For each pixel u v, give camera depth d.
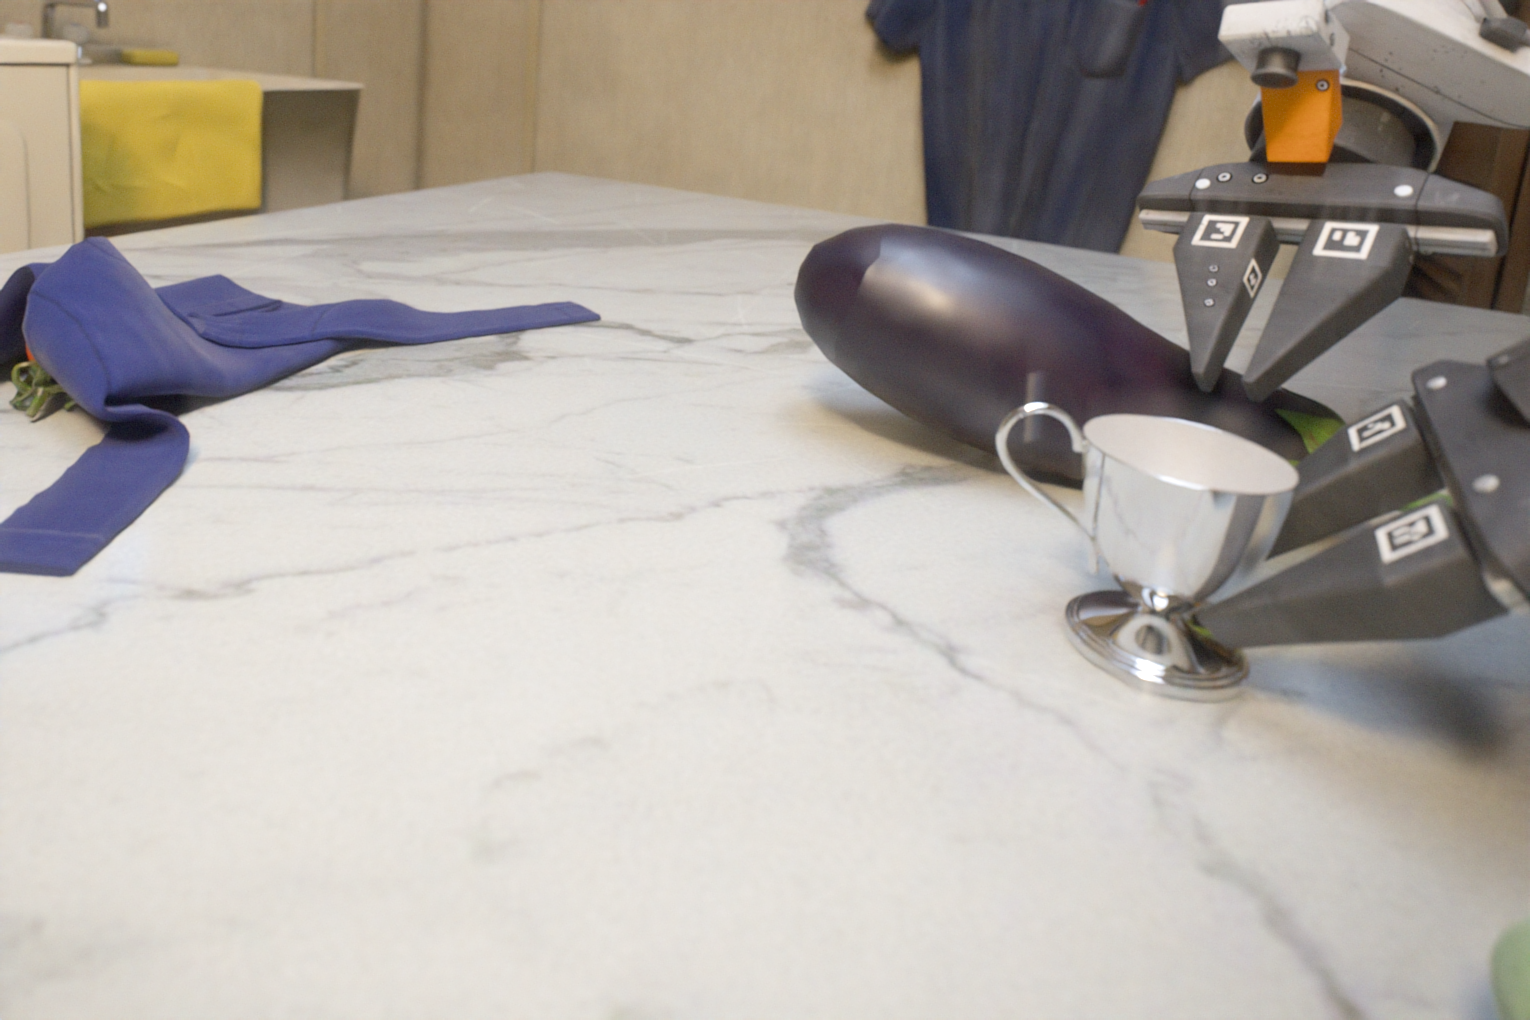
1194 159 1.754
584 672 0.344
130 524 0.423
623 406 0.592
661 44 2.295
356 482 0.474
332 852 0.263
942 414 0.510
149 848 0.261
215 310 0.702
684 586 0.402
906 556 0.437
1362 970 0.248
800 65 2.122
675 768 0.301
